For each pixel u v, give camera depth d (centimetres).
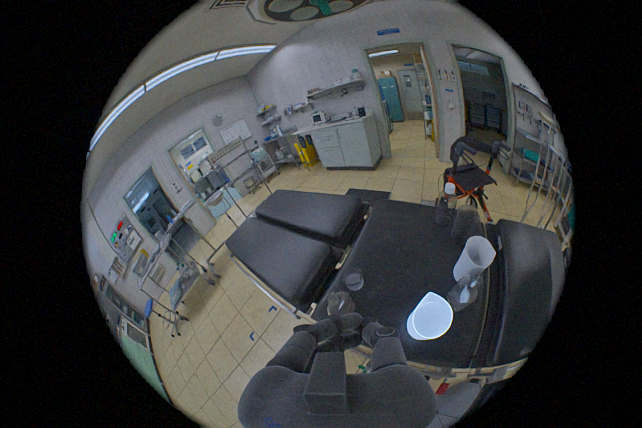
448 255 32.0
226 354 82.6
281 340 93.8
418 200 164.2
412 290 30.1
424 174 197.2
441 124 166.3
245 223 77.2
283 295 40.2
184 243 294.4
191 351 77.6
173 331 97.3
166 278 185.4
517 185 103.3
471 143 80.2
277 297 127.8
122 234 90.7
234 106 267.2
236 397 42.9
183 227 399.3
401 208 50.8
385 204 55.0
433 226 40.6
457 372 31.9
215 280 164.5
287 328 101.8
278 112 311.4
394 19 70.2
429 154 236.9
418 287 30.0
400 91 407.7
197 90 172.6
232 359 78.7
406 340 21.8
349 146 230.7
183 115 174.3
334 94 220.7
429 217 43.7
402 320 25.7
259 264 51.7
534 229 16.9
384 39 109.6
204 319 117.2
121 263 79.3
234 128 285.9
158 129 135.5
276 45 160.2
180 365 52.9
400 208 51.0
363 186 220.1
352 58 158.2
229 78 219.7
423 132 335.2
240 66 191.0
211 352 82.2
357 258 42.5
